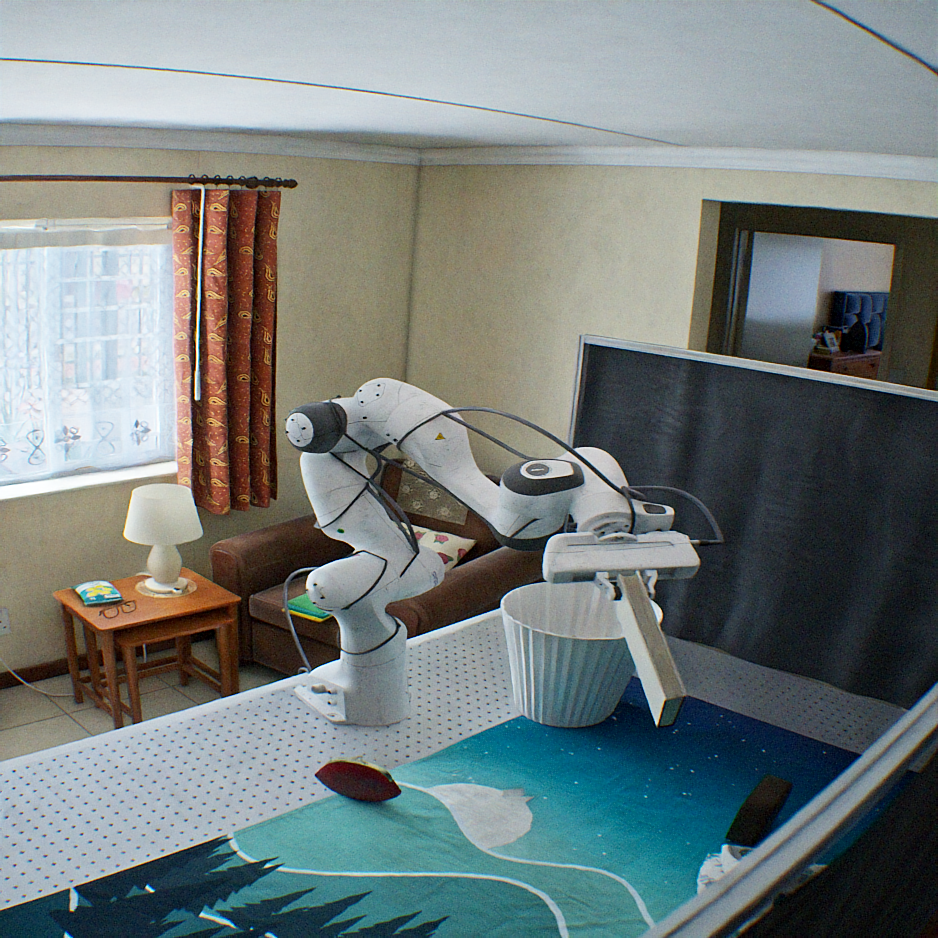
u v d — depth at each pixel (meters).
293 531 3.495
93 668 3.056
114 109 2.357
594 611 1.862
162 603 2.971
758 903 0.323
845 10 0.942
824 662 1.892
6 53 1.437
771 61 1.323
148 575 3.180
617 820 1.409
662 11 1.076
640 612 1.194
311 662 3.246
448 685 1.885
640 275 3.150
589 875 1.262
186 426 3.277
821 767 1.550
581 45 1.358
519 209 3.451
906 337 4.367
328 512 1.664
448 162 3.633
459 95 2.039
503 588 3.184
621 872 1.268
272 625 3.317
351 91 2.010
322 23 1.277
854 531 1.800
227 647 3.047
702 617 2.086
